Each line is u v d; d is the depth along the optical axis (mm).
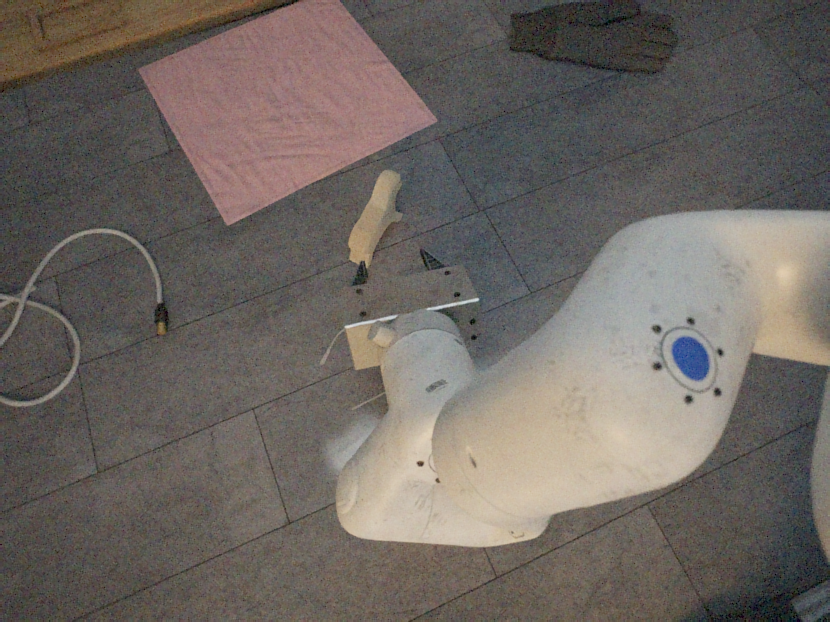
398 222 808
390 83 914
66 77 930
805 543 630
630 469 221
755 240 259
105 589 621
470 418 296
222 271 779
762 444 675
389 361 465
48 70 990
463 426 302
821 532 182
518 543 634
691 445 217
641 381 215
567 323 245
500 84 911
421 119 882
